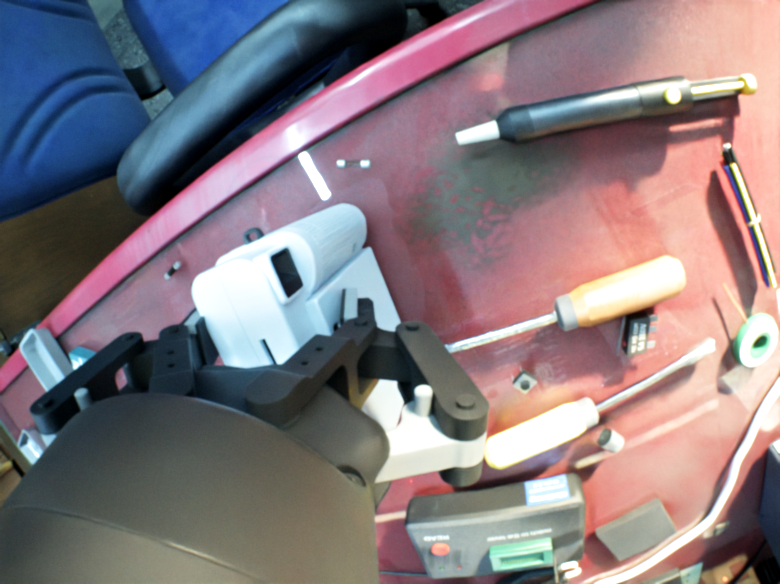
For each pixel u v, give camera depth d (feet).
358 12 0.960
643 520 0.987
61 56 1.278
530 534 0.933
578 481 0.933
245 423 0.206
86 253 2.778
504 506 0.944
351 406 0.343
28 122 1.105
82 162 1.261
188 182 1.498
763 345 0.741
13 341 1.929
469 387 0.353
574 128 0.667
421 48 0.711
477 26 0.676
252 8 1.719
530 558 0.941
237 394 0.357
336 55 1.865
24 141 1.059
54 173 1.156
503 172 0.765
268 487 0.176
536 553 0.930
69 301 1.117
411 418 0.354
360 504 0.228
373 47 1.274
